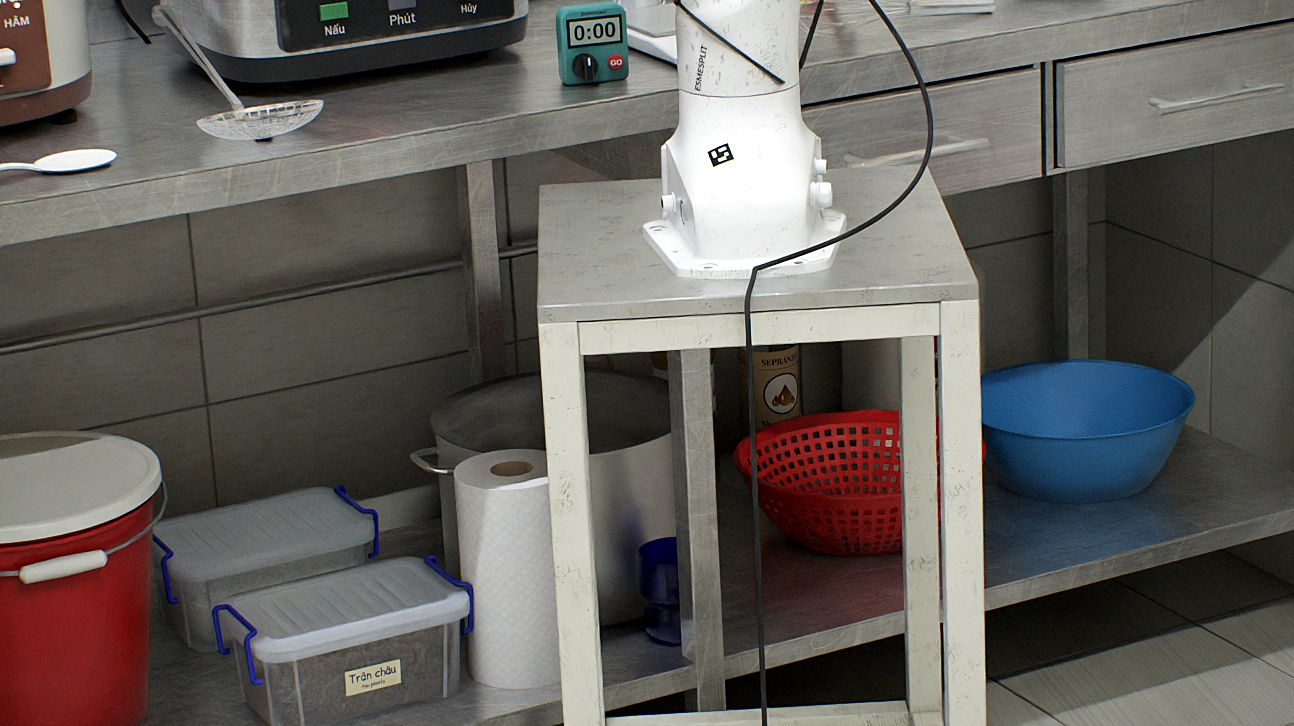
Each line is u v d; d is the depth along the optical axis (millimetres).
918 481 3170
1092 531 3716
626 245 2876
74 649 3213
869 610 3524
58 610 3187
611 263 2824
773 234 2772
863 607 3533
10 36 3046
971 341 2736
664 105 3178
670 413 3343
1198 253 4084
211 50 3240
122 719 3290
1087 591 4053
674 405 3331
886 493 3590
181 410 3699
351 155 3031
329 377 3776
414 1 3220
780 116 2822
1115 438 3729
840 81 3269
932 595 3210
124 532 3214
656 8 3412
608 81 3214
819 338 2732
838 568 3645
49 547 3155
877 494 3588
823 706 3275
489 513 3306
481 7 3262
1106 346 4316
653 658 3427
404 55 3252
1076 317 4198
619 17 3192
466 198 3732
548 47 3378
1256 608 3976
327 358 3768
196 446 3718
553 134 3128
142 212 2946
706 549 3372
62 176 2956
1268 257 3952
